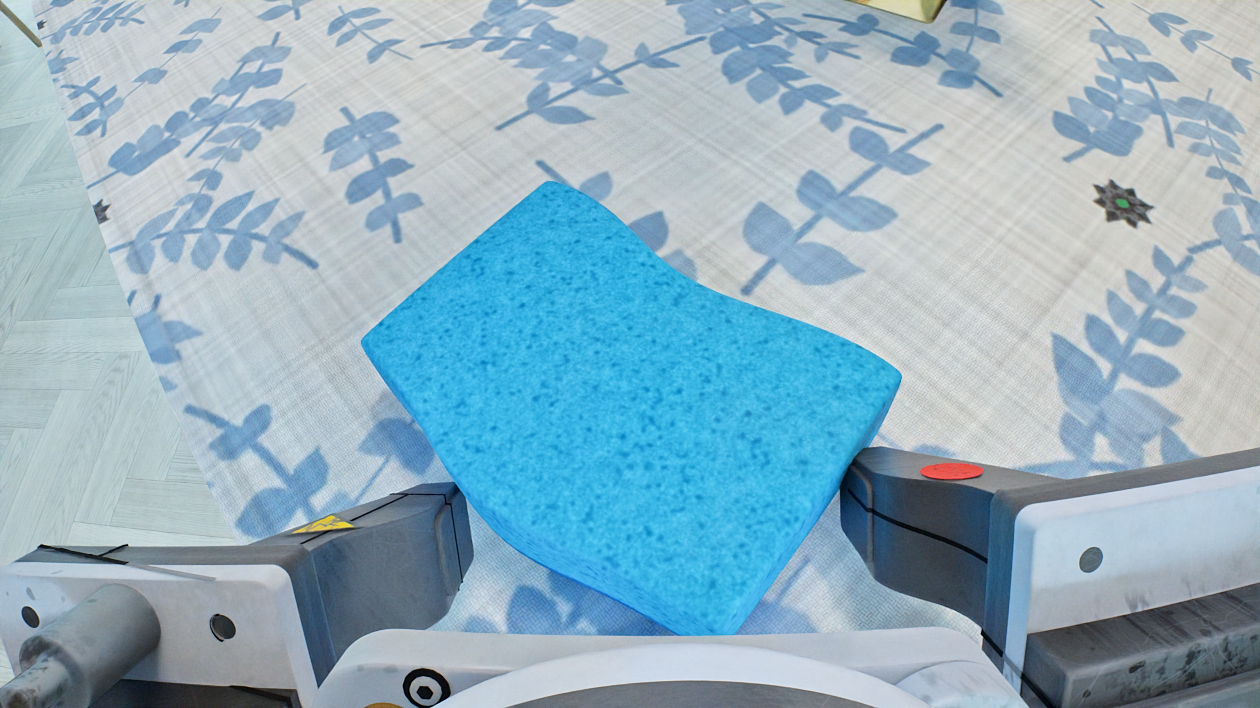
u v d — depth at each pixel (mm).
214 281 202
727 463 128
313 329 188
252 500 160
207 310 196
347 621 108
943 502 110
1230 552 65
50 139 1737
